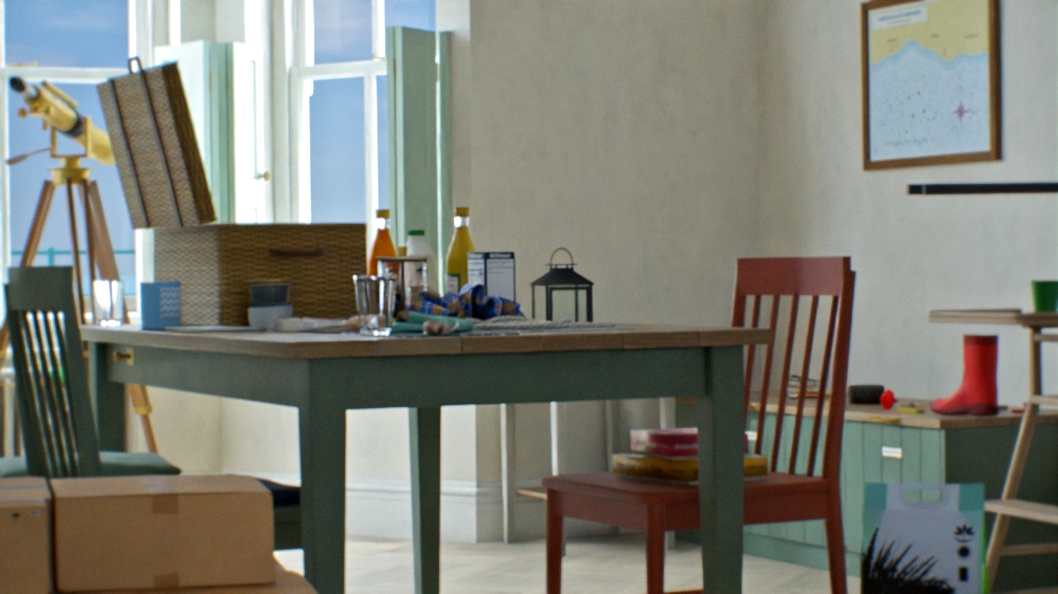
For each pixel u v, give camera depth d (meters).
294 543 3.961
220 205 7.829
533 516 7.326
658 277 7.535
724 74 7.639
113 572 2.613
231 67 7.528
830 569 4.355
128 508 2.616
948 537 4.634
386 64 7.117
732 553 4.066
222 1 7.811
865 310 7.126
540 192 7.353
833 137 7.276
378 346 3.746
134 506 2.618
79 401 3.784
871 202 7.086
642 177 7.509
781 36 7.551
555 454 6.865
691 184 7.587
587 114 7.423
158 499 2.624
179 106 4.608
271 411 7.718
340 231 4.768
